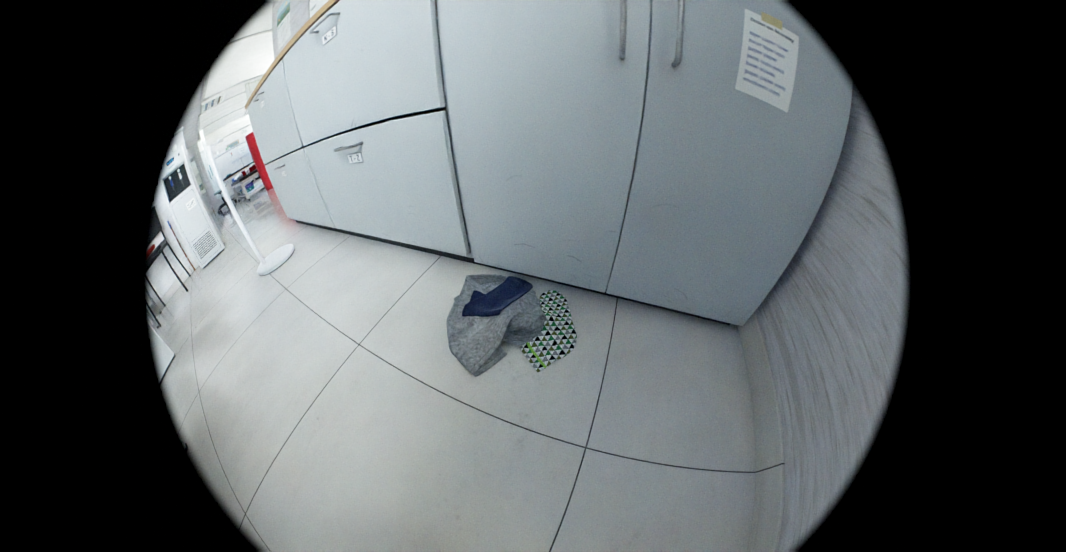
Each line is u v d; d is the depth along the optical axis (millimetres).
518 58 313
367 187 657
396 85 402
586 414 422
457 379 484
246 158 3509
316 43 332
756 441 308
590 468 343
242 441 268
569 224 506
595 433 392
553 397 453
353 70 389
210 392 321
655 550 212
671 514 256
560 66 304
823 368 210
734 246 380
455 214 603
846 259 193
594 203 453
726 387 422
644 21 209
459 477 334
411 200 626
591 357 518
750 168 283
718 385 429
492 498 308
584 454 364
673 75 251
